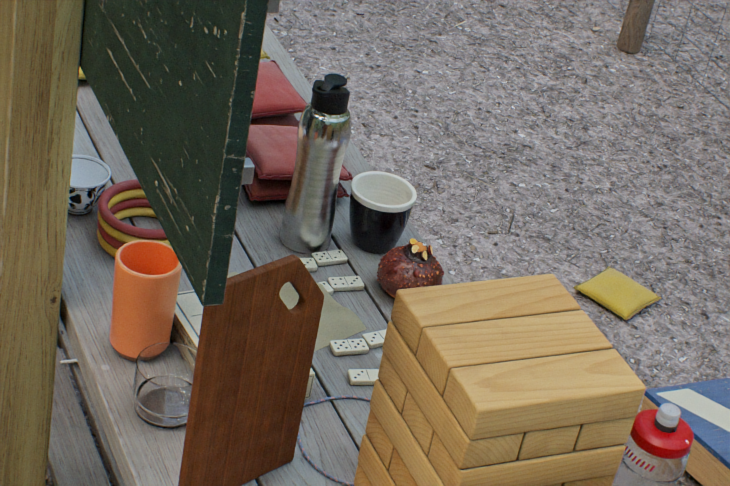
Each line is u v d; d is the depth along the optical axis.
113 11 1.604
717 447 2.984
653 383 3.354
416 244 2.065
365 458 1.652
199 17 1.351
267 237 2.156
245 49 1.270
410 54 4.528
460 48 4.626
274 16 4.577
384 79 4.359
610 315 3.549
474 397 1.429
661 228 3.932
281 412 1.701
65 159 1.804
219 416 1.620
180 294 1.921
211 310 1.518
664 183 4.140
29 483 2.067
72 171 2.134
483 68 4.538
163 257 1.860
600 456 1.525
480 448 1.449
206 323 1.526
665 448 1.580
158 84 1.478
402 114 4.199
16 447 2.023
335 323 1.999
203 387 1.574
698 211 4.043
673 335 3.527
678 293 3.684
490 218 3.818
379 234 2.138
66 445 2.552
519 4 4.993
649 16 4.775
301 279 1.599
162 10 1.448
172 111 1.444
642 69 4.739
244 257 2.103
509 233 3.775
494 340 1.512
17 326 1.913
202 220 1.386
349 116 2.054
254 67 1.283
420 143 4.079
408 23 4.710
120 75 1.598
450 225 3.756
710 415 3.101
